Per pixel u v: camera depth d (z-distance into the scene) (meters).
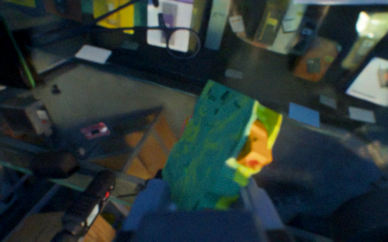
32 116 0.291
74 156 0.365
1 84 0.267
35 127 0.298
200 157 0.135
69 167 0.354
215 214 0.054
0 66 0.251
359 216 0.260
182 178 0.146
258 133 0.109
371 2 0.133
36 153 0.374
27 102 0.294
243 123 0.109
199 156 0.137
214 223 0.051
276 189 0.304
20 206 1.638
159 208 0.103
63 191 2.224
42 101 0.304
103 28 0.218
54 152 0.358
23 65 0.251
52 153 0.359
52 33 0.230
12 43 0.236
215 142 0.125
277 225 0.086
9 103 0.293
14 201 1.741
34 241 0.780
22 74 0.251
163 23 0.203
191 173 0.137
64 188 2.226
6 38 0.229
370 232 0.246
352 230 0.261
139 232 0.050
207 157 0.127
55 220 0.835
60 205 2.247
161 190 0.113
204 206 0.112
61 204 2.260
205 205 0.113
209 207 0.114
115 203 0.865
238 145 0.104
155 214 0.055
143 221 0.053
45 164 0.352
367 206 0.259
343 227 0.276
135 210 0.098
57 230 0.775
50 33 0.230
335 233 0.292
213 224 0.051
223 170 0.110
